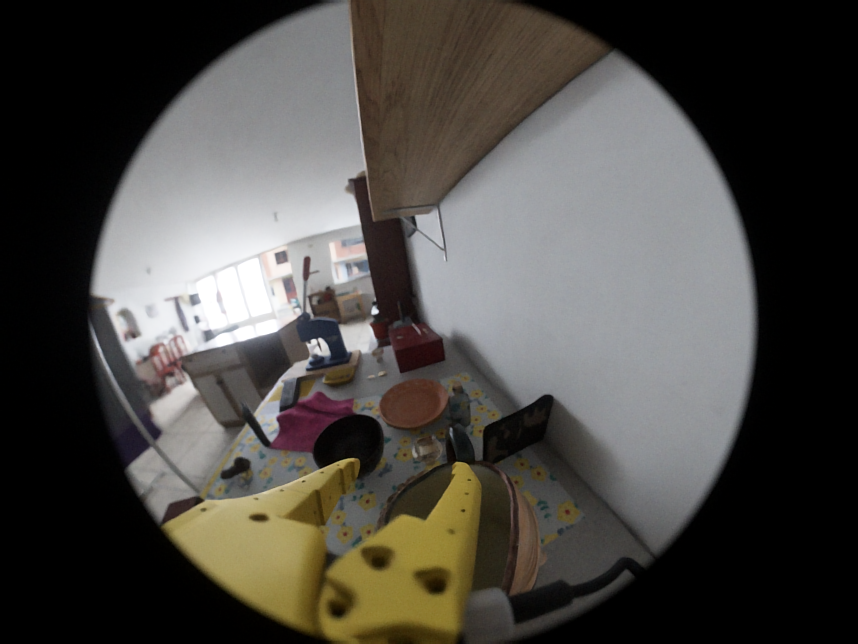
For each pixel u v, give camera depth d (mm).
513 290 300
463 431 153
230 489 201
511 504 84
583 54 51
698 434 59
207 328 3569
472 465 142
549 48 56
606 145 92
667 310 89
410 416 376
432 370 555
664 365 94
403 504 144
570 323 198
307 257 551
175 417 1352
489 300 388
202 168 758
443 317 779
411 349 555
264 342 1493
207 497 171
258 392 1277
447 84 106
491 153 239
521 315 294
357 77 86
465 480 61
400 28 50
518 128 171
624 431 130
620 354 137
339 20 265
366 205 1171
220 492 189
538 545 74
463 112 147
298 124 845
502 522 150
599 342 161
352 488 237
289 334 1386
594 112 85
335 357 653
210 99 352
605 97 68
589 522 124
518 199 226
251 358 1263
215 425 1316
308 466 276
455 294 581
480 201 318
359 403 452
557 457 226
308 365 637
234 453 284
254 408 1303
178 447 937
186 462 816
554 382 240
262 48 261
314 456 228
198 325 3580
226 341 1195
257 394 1281
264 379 1365
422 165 272
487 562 120
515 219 247
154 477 538
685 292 73
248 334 1274
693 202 51
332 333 629
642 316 111
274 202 1850
